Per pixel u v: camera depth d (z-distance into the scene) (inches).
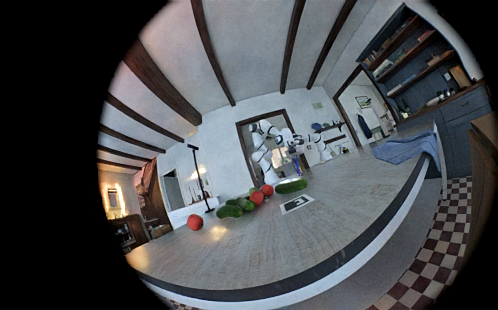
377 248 3.82
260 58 52.21
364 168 12.19
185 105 47.58
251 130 42.14
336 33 41.82
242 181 71.92
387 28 20.61
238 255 4.00
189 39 16.42
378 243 3.89
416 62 23.38
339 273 3.09
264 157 44.43
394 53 31.48
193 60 28.82
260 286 2.00
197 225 8.38
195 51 24.94
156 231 34.47
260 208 12.84
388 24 17.77
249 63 52.46
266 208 12.04
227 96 66.51
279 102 90.81
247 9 17.95
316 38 47.67
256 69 59.70
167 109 41.51
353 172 12.81
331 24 36.86
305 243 4.13
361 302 5.08
